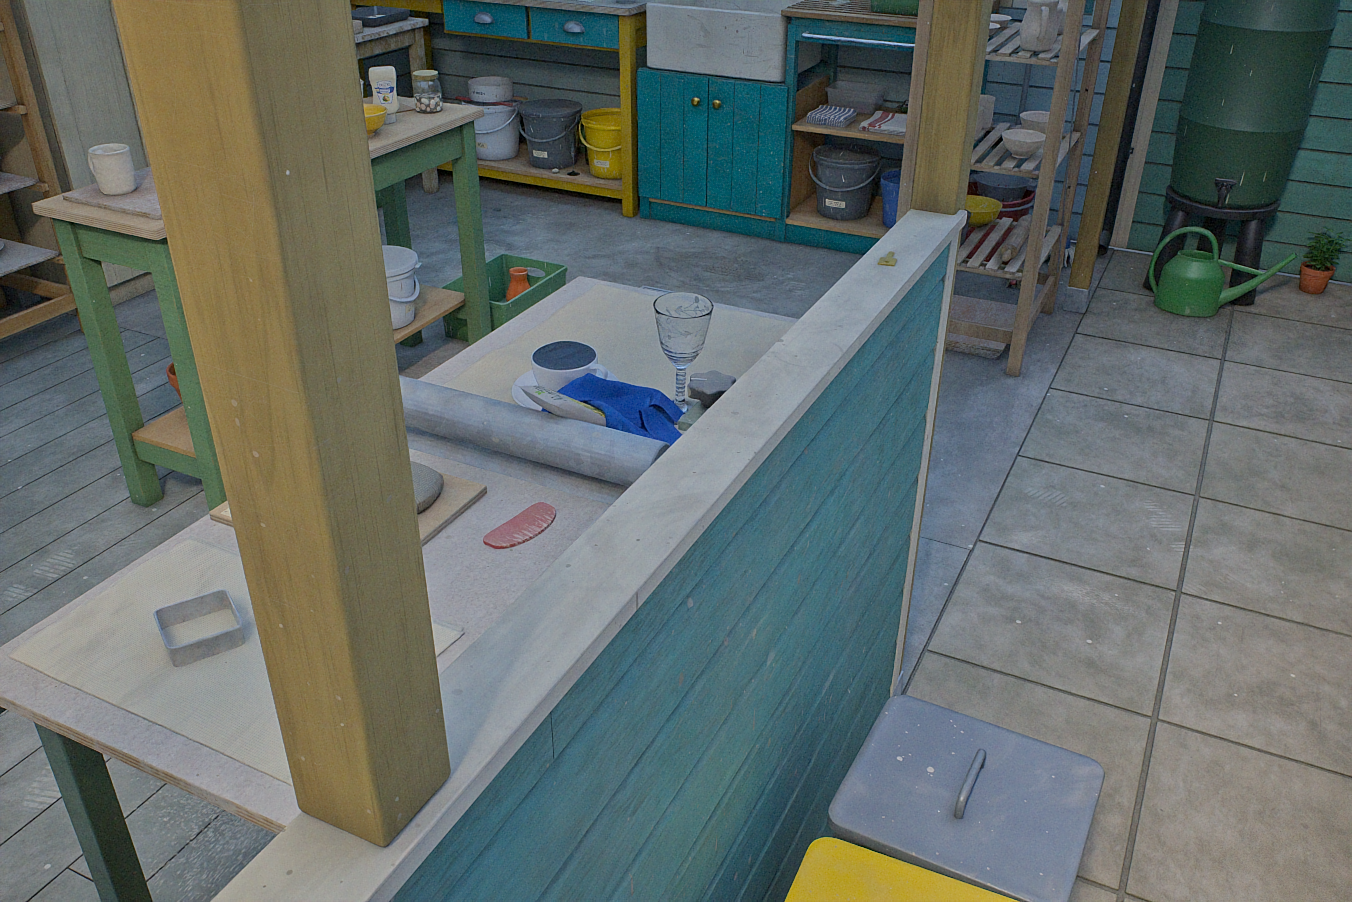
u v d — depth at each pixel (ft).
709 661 3.870
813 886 4.528
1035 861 4.643
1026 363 12.203
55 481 9.974
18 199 12.902
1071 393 11.607
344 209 1.739
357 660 2.036
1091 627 8.359
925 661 8.015
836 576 5.202
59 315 13.080
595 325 6.087
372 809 2.215
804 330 4.481
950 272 5.890
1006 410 11.272
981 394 11.566
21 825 6.683
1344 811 6.862
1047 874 4.588
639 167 15.773
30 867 6.425
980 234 12.547
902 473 6.014
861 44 13.738
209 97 1.556
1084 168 15.019
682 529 3.270
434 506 4.494
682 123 15.182
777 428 3.797
